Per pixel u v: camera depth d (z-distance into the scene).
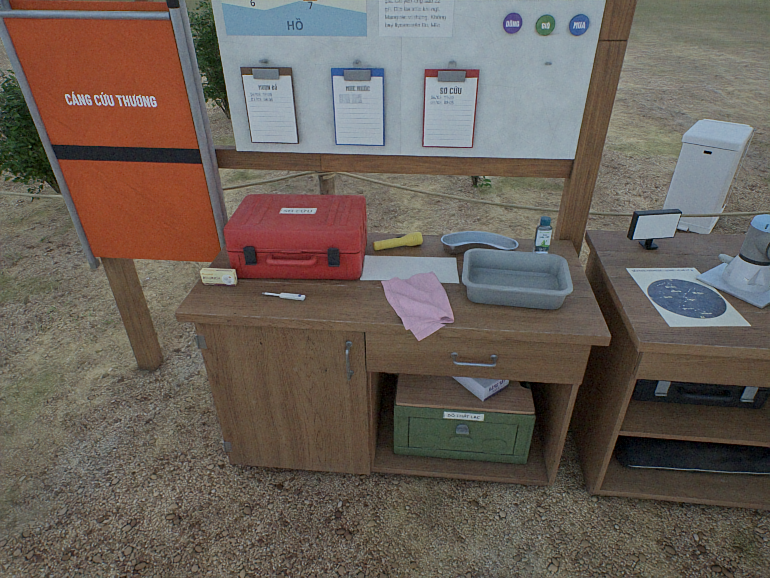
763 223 1.504
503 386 1.853
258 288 1.641
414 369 1.604
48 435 2.157
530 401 1.812
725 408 1.738
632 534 1.773
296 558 1.713
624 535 1.770
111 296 3.005
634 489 1.823
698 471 1.828
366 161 1.835
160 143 1.782
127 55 1.632
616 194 4.145
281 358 1.636
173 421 2.210
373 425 1.843
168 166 1.826
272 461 1.914
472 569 1.678
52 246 3.512
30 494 1.928
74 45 1.632
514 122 1.697
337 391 1.689
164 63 1.633
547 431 1.903
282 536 1.776
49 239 3.597
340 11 1.575
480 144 1.747
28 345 2.644
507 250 1.679
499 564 1.690
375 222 3.774
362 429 1.774
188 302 1.580
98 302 2.956
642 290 1.611
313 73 1.679
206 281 1.651
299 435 1.823
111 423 2.206
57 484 1.961
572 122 1.679
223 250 1.849
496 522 1.811
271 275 1.676
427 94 1.661
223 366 1.681
